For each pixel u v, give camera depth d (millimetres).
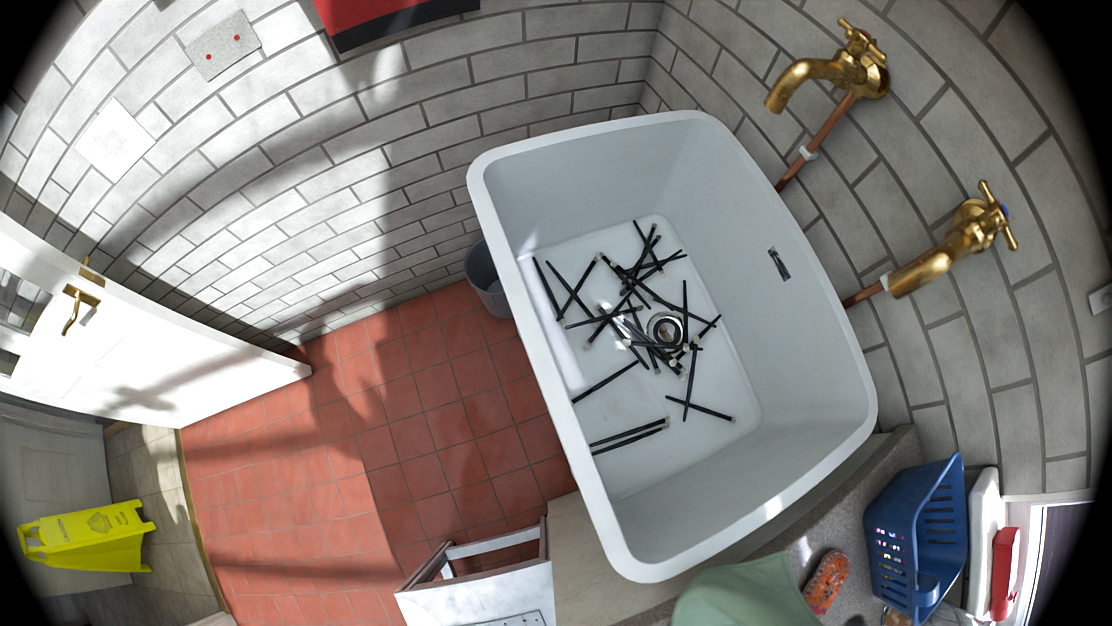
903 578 182
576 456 345
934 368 272
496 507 1109
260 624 865
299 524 1054
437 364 1263
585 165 538
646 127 493
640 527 426
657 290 708
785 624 177
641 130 497
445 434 1186
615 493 589
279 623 884
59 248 255
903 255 294
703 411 624
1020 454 117
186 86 286
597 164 545
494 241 420
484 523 1090
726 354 665
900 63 181
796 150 416
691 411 632
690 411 632
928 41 129
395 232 937
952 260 147
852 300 389
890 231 304
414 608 605
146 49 178
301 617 912
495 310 1219
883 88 222
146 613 692
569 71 635
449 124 670
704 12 427
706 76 521
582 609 347
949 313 237
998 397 164
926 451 287
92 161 225
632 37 578
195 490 1049
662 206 732
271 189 593
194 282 673
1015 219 114
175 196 441
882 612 220
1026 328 120
